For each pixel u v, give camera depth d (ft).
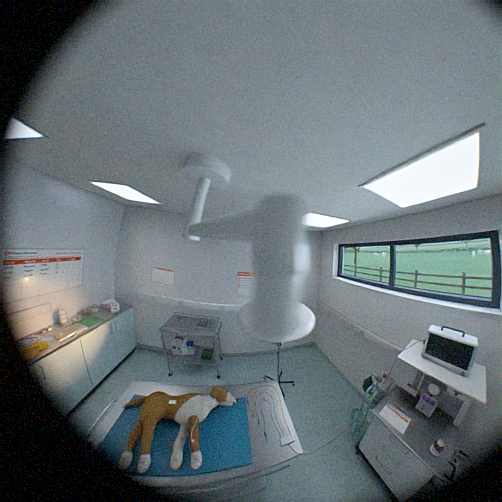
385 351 2.664
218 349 4.166
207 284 5.095
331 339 5.270
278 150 1.412
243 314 1.579
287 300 0.387
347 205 3.130
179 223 4.965
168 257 4.458
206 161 1.370
